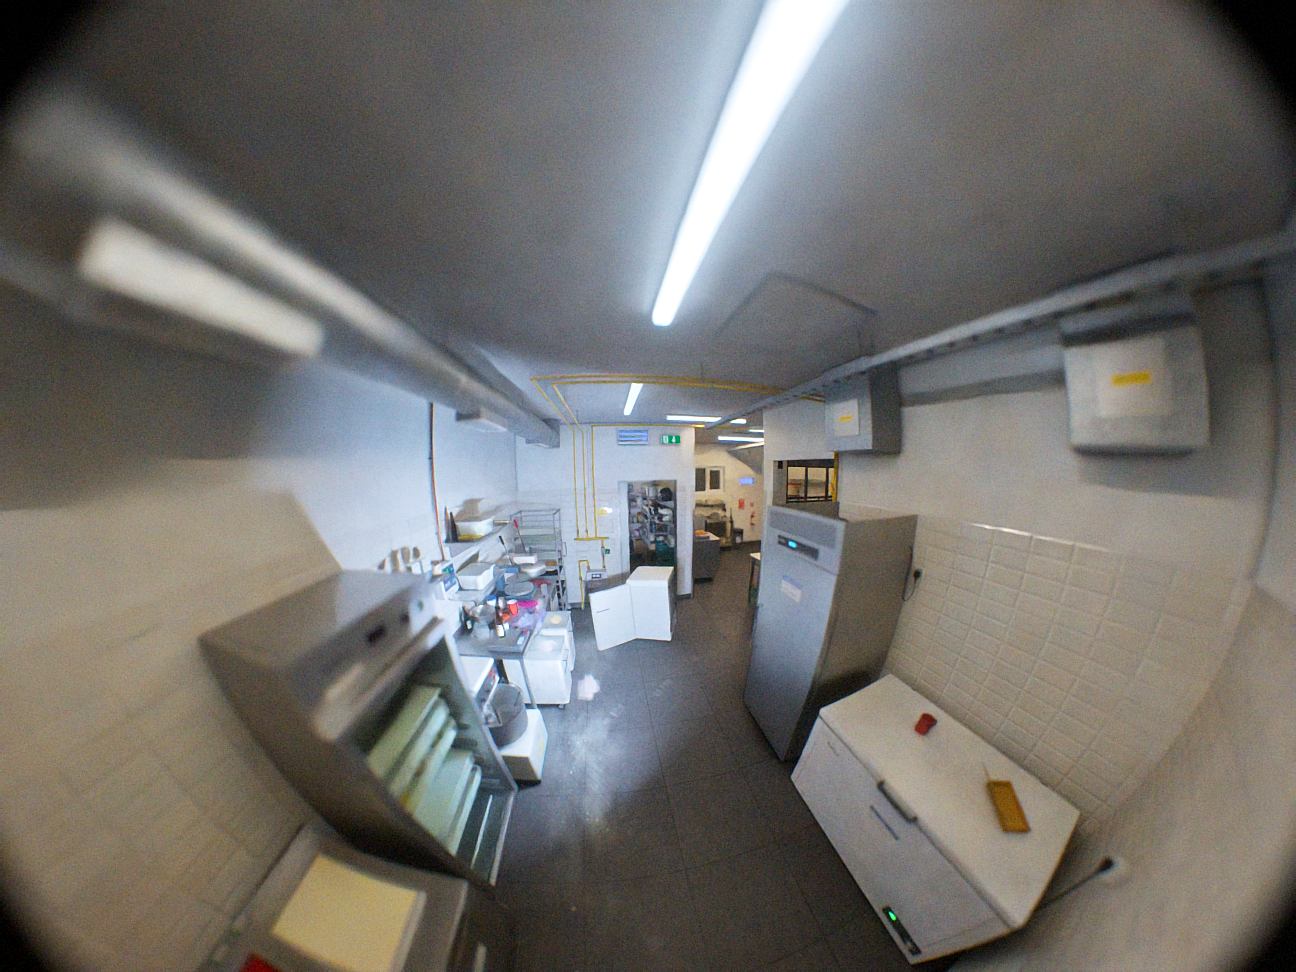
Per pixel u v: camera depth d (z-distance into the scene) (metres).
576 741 1.770
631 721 2.021
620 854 0.890
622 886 0.698
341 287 0.306
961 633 0.904
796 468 4.887
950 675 0.908
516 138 0.251
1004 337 0.588
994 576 0.766
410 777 0.577
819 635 1.249
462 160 0.264
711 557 5.092
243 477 0.393
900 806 0.522
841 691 1.336
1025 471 0.616
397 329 0.534
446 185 0.310
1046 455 0.510
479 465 2.600
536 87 0.157
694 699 2.271
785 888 0.589
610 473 4.045
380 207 0.287
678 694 2.354
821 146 0.246
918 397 1.182
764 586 1.856
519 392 2.141
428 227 0.410
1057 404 0.426
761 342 1.307
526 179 0.360
